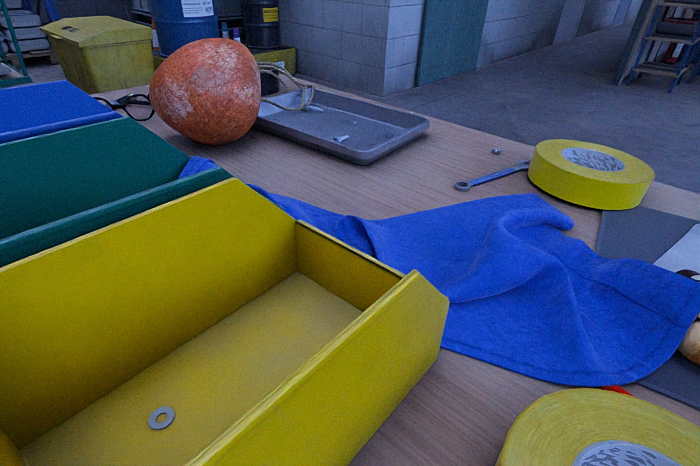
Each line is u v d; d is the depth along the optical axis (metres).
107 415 0.274
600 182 0.503
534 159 0.574
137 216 0.255
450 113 3.539
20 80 3.096
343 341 0.179
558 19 6.365
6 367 0.228
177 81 0.560
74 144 0.377
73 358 0.257
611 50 6.319
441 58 4.263
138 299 0.277
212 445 0.139
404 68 3.959
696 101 4.078
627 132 3.271
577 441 0.234
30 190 0.366
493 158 0.656
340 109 0.823
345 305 0.366
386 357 0.234
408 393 0.299
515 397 0.299
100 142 0.393
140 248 0.263
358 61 3.914
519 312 0.368
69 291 0.239
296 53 4.436
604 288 0.375
